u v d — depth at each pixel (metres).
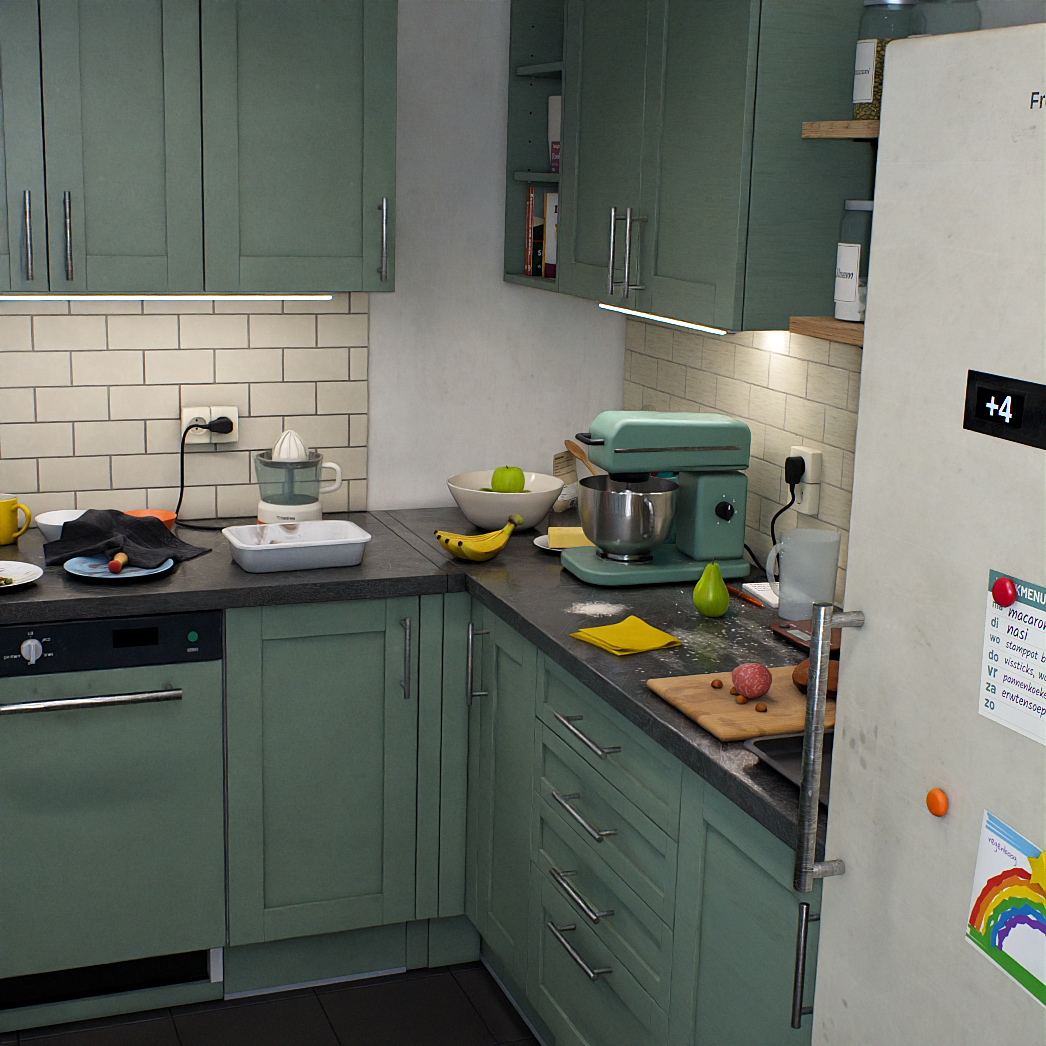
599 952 2.712
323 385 3.660
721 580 2.932
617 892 2.626
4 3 2.959
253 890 3.225
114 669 3.033
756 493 3.331
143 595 2.996
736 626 2.894
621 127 3.118
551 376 3.863
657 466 3.149
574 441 3.922
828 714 2.380
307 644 3.161
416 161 3.633
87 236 3.107
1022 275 1.495
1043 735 1.499
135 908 3.149
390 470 3.770
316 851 3.264
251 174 3.192
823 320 2.667
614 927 2.665
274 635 3.125
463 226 3.705
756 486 3.329
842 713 1.832
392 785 3.284
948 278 1.602
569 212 3.366
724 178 2.718
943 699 1.646
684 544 3.273
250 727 3.148
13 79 2.993
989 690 1.572
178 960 3.312
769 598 3.061
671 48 2.898
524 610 2.958
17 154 3.023
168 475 3.578
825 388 3.056
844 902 1.848
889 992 1.769
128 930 3.154
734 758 2.240
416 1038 3.198
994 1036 1.594
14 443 3.446
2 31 2.968
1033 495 1.496
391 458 3.764
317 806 3.243
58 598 2.949
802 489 3.110
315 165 3.233
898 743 1.728
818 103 2.685
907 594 1.697
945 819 1.654
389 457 3.762
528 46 3.647
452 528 3.610
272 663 3.144
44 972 3.113
